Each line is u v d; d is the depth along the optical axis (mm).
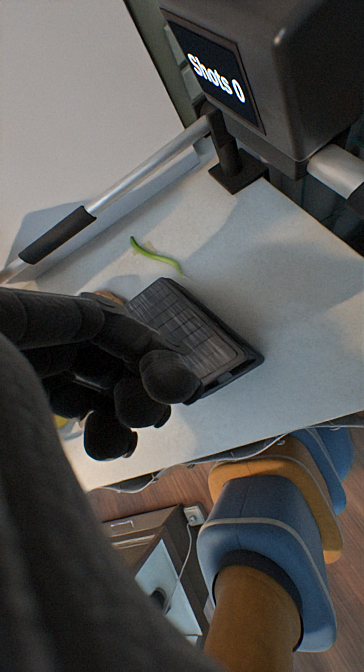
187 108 267
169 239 294
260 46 82
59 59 183
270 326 225
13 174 243
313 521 492
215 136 209
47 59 181
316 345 206
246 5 80
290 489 501
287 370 212
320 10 72
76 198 287
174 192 306
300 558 350
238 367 225
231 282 250
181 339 194
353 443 1019
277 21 74
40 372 66
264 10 77
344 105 104
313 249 223
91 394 83
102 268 331
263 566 347
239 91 115
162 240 298
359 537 953
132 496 1372
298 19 73
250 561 354
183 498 1256
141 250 302
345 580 944
